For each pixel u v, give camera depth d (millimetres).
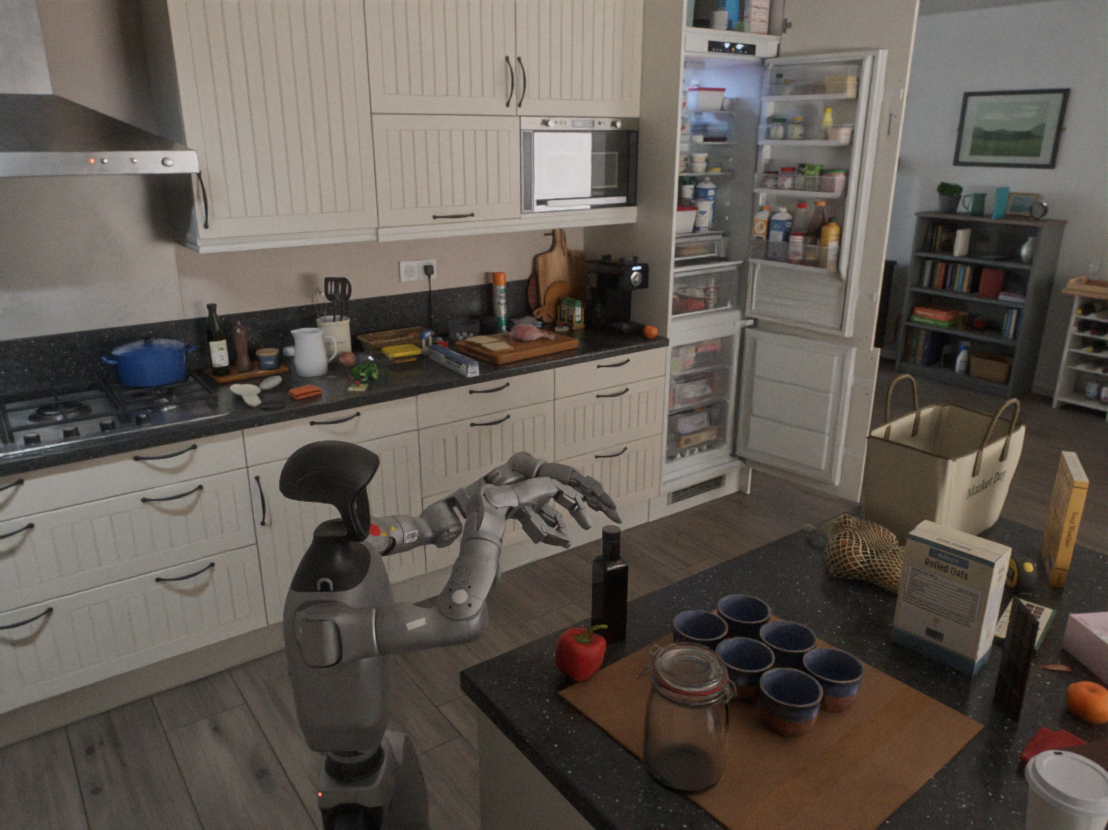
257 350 3096
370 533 1346
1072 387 5571
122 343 2817
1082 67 5211
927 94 6044
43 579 2328
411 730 2523
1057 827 919
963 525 1709
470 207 3061
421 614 1094
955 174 5989
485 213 3105
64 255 2658
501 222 3158
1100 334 5215
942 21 5858
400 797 1464
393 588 3129
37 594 2329
